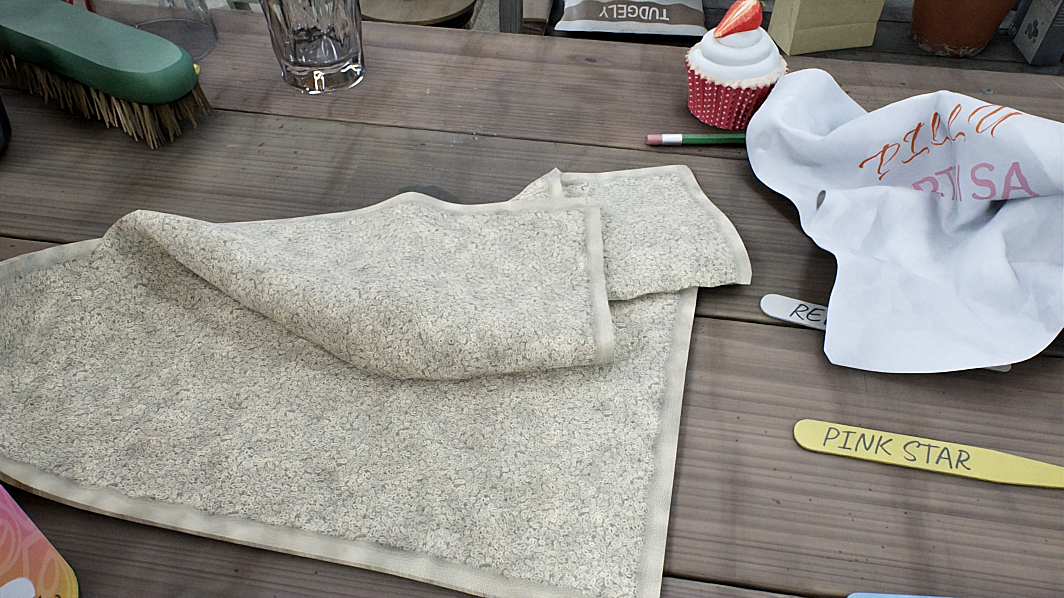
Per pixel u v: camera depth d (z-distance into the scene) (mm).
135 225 412
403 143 539
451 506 341
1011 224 428
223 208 487
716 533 339
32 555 276
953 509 348
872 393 393
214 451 359
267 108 568
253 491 345
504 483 350
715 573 326
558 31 1794
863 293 405
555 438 367
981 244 431
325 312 381
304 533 332
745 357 408
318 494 345
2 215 480
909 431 377
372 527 334
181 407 376
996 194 425
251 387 385
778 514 345
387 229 430
